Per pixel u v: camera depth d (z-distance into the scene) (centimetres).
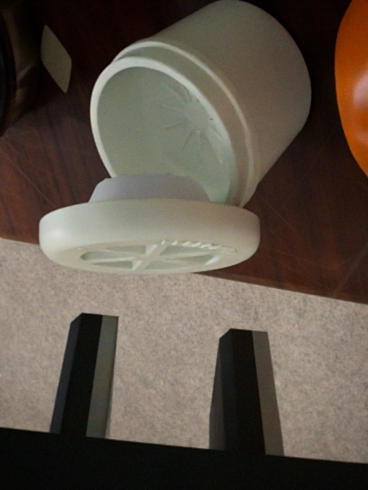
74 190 40.7
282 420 172.9
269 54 31.0
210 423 23.4
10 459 16.3
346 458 168.6
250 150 29.8
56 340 197.5
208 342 174.2
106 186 29.5
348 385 161.0
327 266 35.3
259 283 37.6
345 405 163.3
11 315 202.0
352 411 163.1
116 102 32.3
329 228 34.6
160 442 194.1
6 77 37.3
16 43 37.1
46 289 192.0
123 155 32.7
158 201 27.7
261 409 20.4
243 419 20.0
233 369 21.6
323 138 33.0
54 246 29.0
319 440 170.2
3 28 36.4
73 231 28.2
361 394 160.4
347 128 25.9
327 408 165.8
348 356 158.3
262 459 16.9
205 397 181.1
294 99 31.5
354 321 154.5
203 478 16.4
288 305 160.4
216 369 23.1
